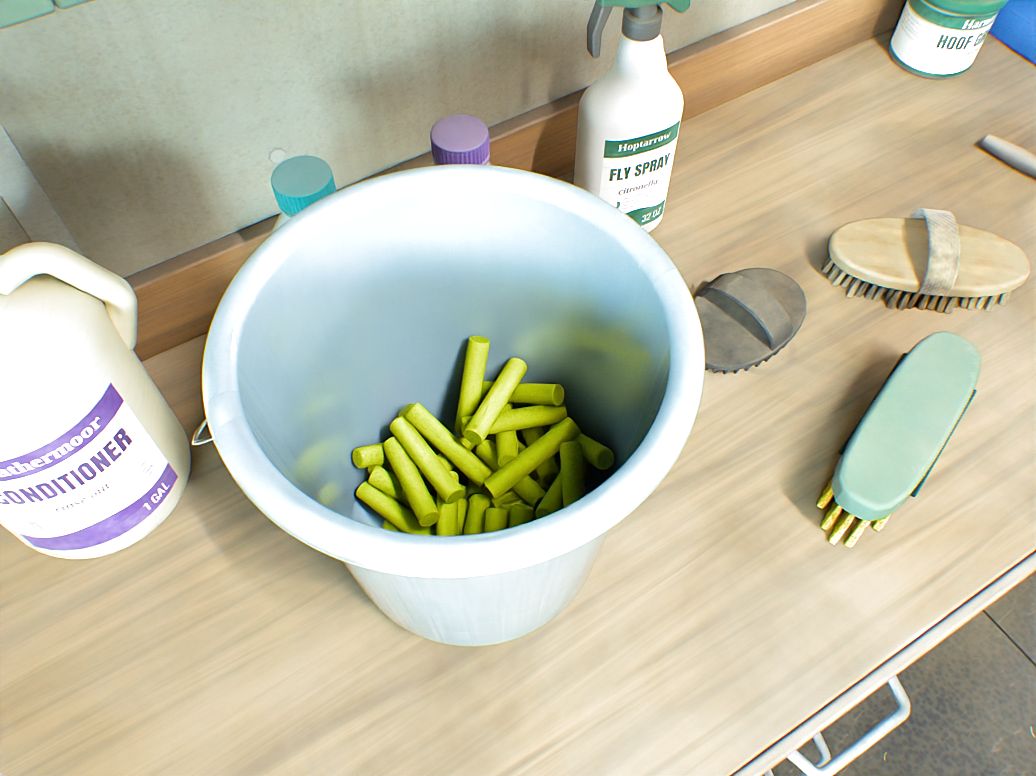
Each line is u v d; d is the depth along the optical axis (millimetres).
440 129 642
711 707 635
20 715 634
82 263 570
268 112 715
